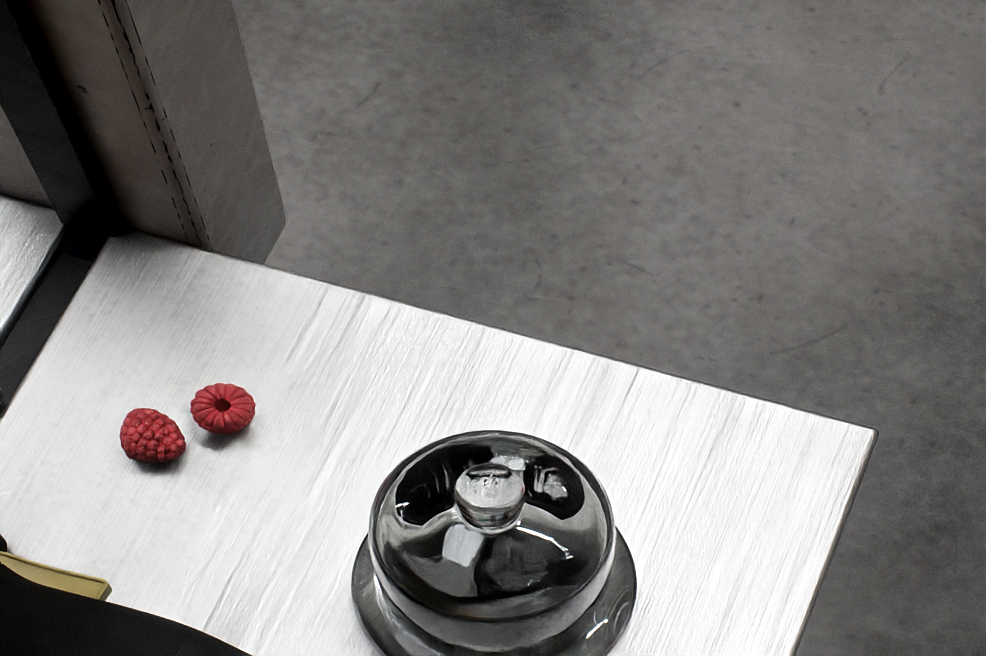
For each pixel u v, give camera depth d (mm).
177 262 838
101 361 818
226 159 829
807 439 802
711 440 802
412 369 816
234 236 881
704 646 763
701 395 811
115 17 669
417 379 814
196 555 780
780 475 795
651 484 793
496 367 816
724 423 805
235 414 783
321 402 809
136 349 820
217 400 786
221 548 781
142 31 688
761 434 803
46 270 842
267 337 823
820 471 796
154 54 707
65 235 847
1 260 839
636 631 766
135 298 831
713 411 807
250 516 787
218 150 814
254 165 869
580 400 810
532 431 803
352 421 805
